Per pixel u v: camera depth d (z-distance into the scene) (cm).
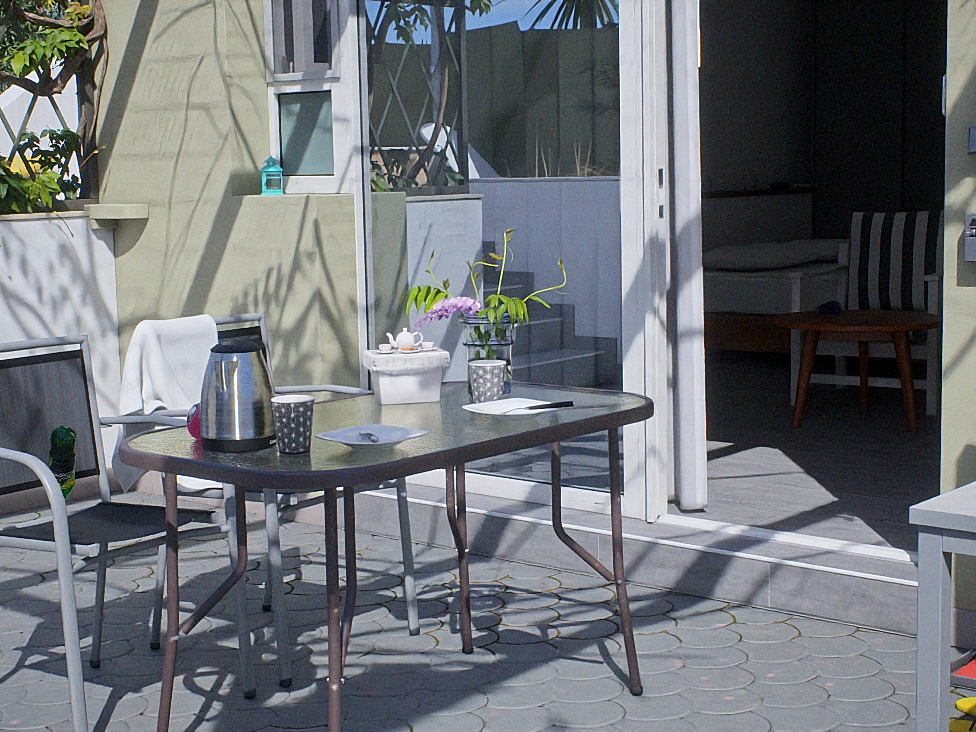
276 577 391.9
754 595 455.1
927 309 733.9
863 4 967.0
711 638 427.2
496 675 400.3
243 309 585.9
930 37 944.5
